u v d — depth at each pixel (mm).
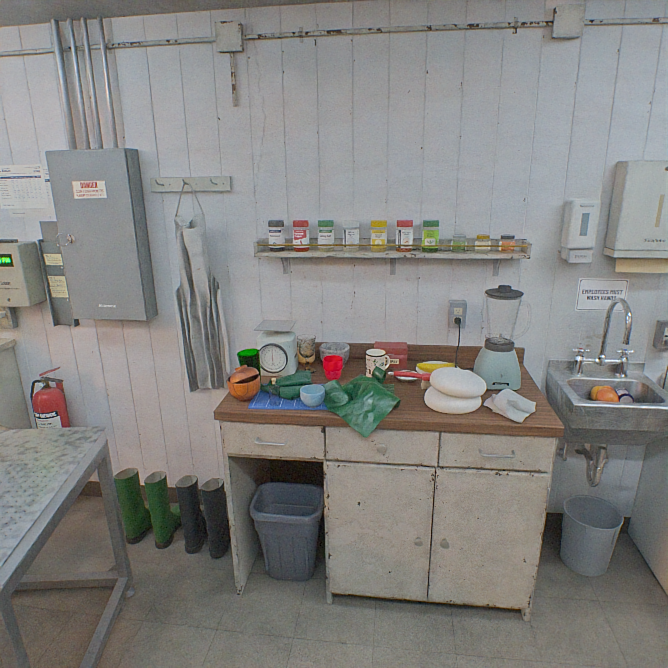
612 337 2093
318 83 1935
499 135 1909
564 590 2058
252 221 2138
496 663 1751
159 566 2224
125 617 1960
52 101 2087
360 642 1845
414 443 1717
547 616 1937
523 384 1945
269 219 2126
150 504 2250
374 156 1993
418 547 1849
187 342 2322
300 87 1948
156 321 2344
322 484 2483
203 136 2054
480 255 1957
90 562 2248
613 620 1909
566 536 2157
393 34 1849
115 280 2185
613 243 1893
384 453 1745
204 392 2430
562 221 1976
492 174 1956
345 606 2005
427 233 1976
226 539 2317
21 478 1526
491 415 1699
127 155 2020
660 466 2092
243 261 2199
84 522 2515
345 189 2047
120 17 1950
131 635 1881
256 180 2082
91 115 2085
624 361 2046
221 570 2199
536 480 1701
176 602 2031
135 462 2616
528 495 1722
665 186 1788
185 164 2099
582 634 1854
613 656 1762
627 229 1850
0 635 1197
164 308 2318
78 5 1867
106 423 2563
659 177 1781
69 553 2303
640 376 2070
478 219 2016
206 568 2211
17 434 1793
